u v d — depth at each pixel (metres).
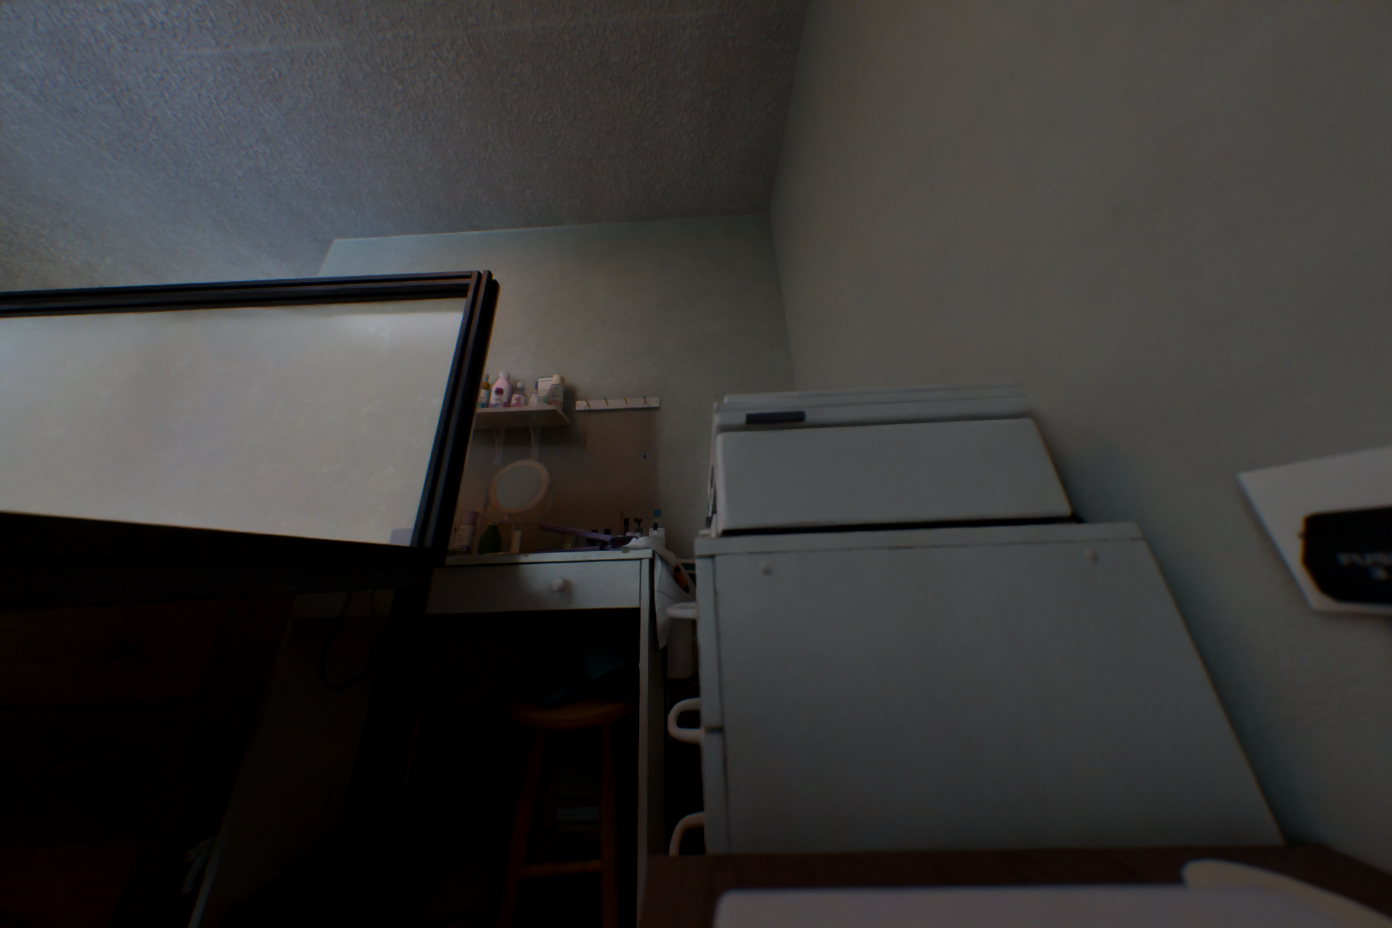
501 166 1.334
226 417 0.681
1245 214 0.228
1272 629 0.225
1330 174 0.198
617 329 1.368
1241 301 0.232
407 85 1.107
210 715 0.629
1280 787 0.224
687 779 0.888
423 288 0.739
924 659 0.245
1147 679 0.236
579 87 1.126
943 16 0.481
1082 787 0.218
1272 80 0.216
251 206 1.443
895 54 0.592
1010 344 0.401
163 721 0.602
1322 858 0.184
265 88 1.103
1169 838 0.209
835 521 0.289
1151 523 0.283
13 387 0.716
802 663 0.247
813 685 0.242
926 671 0.242
